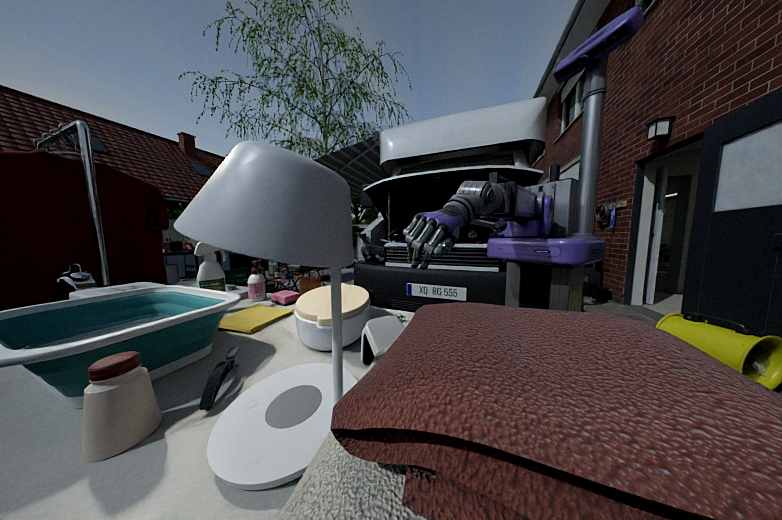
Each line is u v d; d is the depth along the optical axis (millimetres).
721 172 1761
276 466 212
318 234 210
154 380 362
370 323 361
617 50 3214
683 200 3402
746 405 75
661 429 71
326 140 8693
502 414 81
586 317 157
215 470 208
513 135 2296
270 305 754
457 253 1702
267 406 286
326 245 217
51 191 738
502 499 74
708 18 1969
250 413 275
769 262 1405
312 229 205
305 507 108
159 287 564
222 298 490
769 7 1562
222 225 175
